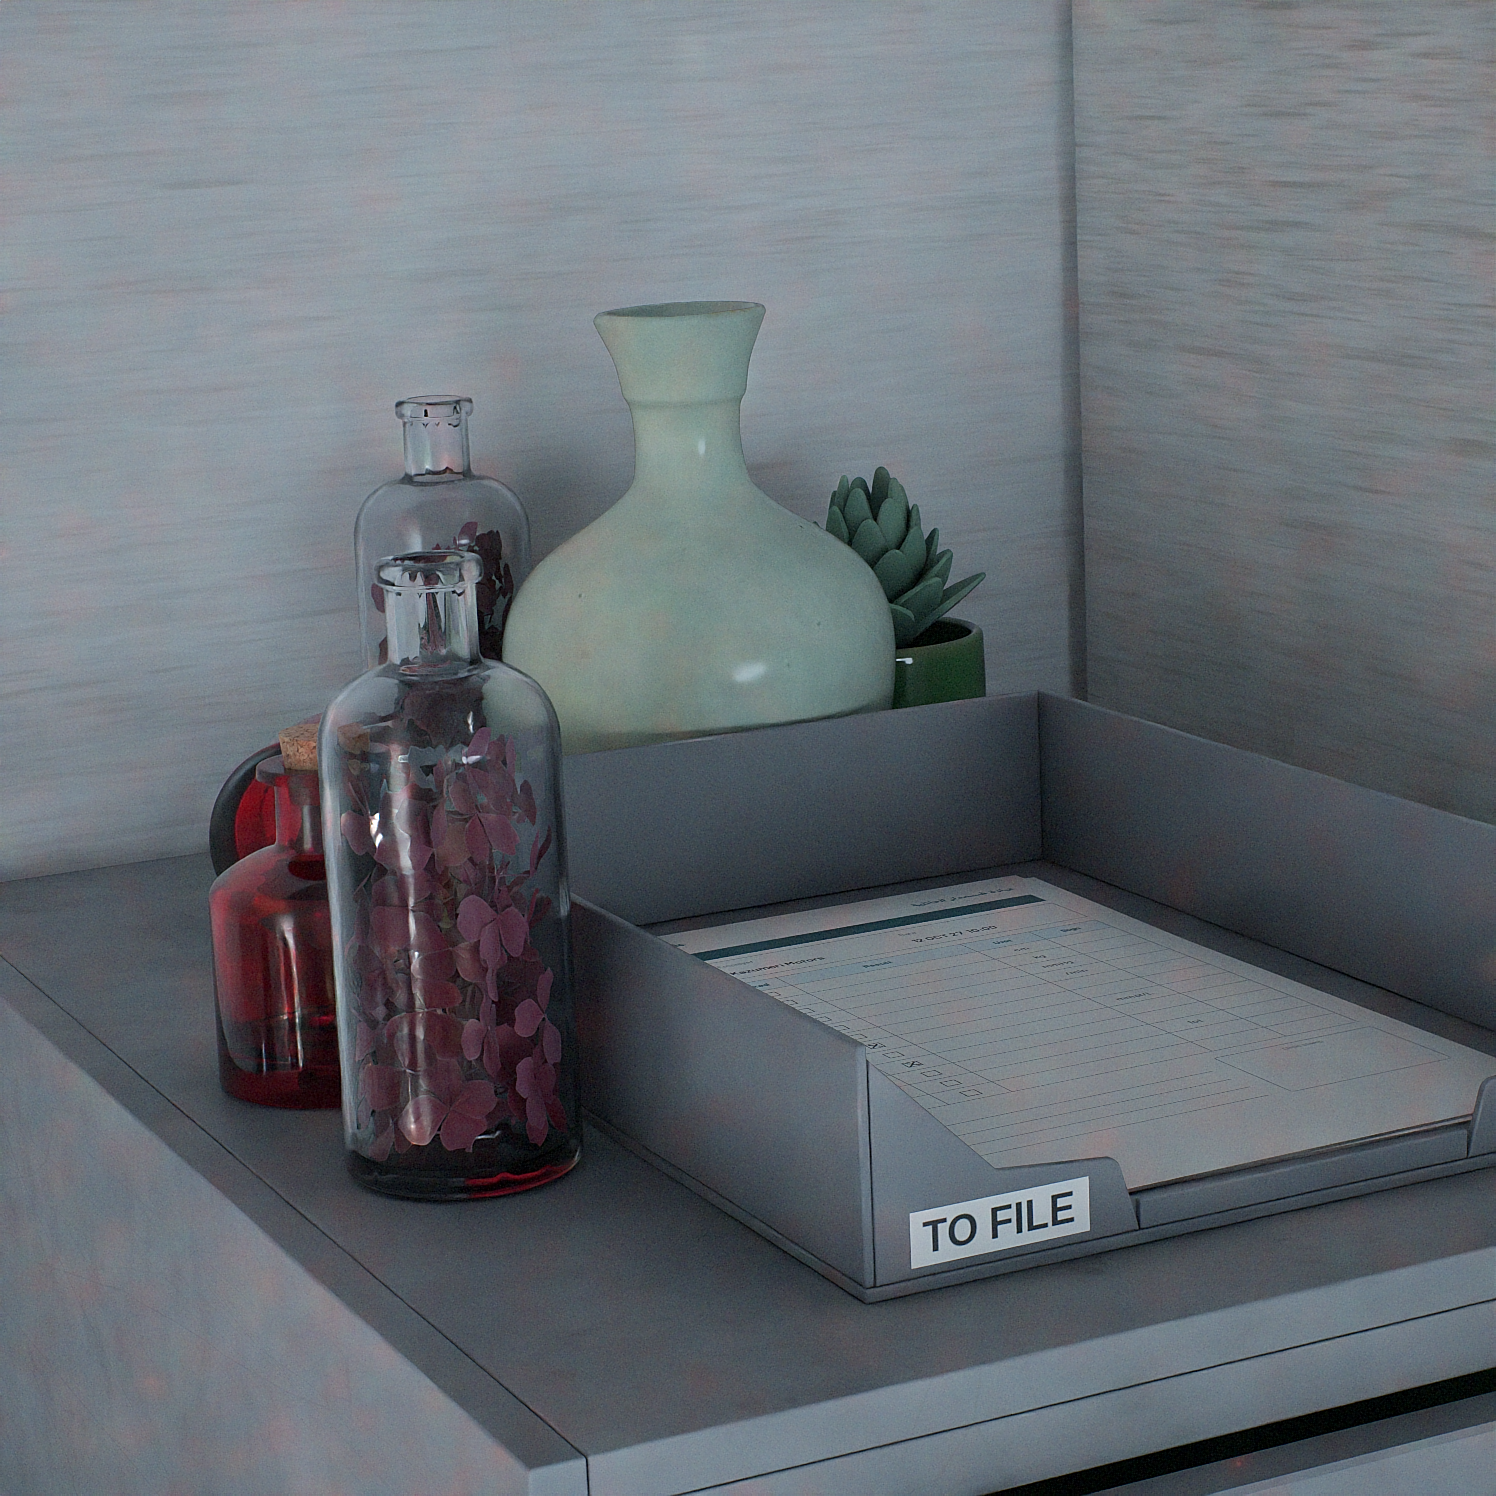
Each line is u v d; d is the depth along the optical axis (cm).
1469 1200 92.0
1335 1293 86.8
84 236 131.3
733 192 142.5
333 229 135.5
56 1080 111.5
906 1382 81.8
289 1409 93.4
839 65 143.6
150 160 131.9
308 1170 98.3
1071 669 153.2
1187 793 118.1
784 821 122.4
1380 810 108.4
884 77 144.5
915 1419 82.0
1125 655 148.6
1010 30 146.7
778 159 143.1
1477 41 122.7
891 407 147.2
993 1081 101.7
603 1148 99.1
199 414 134.4
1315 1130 96.3
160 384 133.5
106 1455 112.0
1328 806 110.9
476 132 137.3
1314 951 112.6
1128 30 142.2
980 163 147.1
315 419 136.4
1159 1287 86.9
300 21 133.5
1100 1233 89.2
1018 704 125.7
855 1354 83.6
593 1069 100.3
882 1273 86.6
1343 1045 103.7
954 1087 101.3
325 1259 91.3
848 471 146.9
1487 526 125.7
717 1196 93.8
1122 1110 98.7
